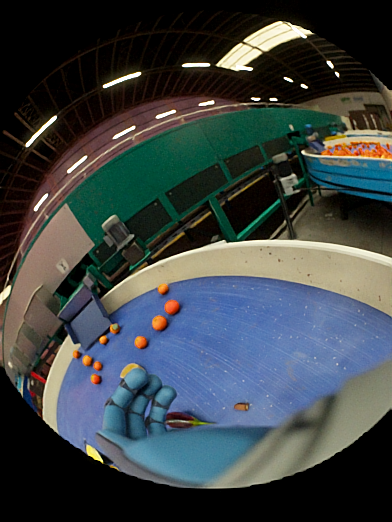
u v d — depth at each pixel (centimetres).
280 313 35.4
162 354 41.6
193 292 61.6
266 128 128.7
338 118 285.8
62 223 67.2
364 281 21.5
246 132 118.5
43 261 61.6
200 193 114.2
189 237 298.9
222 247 55.2
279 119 135.0
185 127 92.3
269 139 134.2
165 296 69.3
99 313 67.2
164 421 5.3
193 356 36.9
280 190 140.8
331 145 152.7
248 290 48.0
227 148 114.2
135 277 80.7
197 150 102.8
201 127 98.0
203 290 59.5
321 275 32.6
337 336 21.4
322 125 201.2
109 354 50.6
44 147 412.3
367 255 20.0
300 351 24.4
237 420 16.7
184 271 71.1
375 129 236.7
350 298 25.4
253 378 24.8
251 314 40.1
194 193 111.9
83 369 45.4
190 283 67.9
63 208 65.3
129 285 82.5
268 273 47.3
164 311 60.4
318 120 189.6
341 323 22.9
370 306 19.7
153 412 5.6
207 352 36.3
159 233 106.0
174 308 54.0
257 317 38.3
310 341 24.8
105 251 89.1
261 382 23.1
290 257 38.8
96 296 69.3
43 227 58.0
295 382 19.2
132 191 89.1
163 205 102.4
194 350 38.6
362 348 14.7
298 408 13.6
